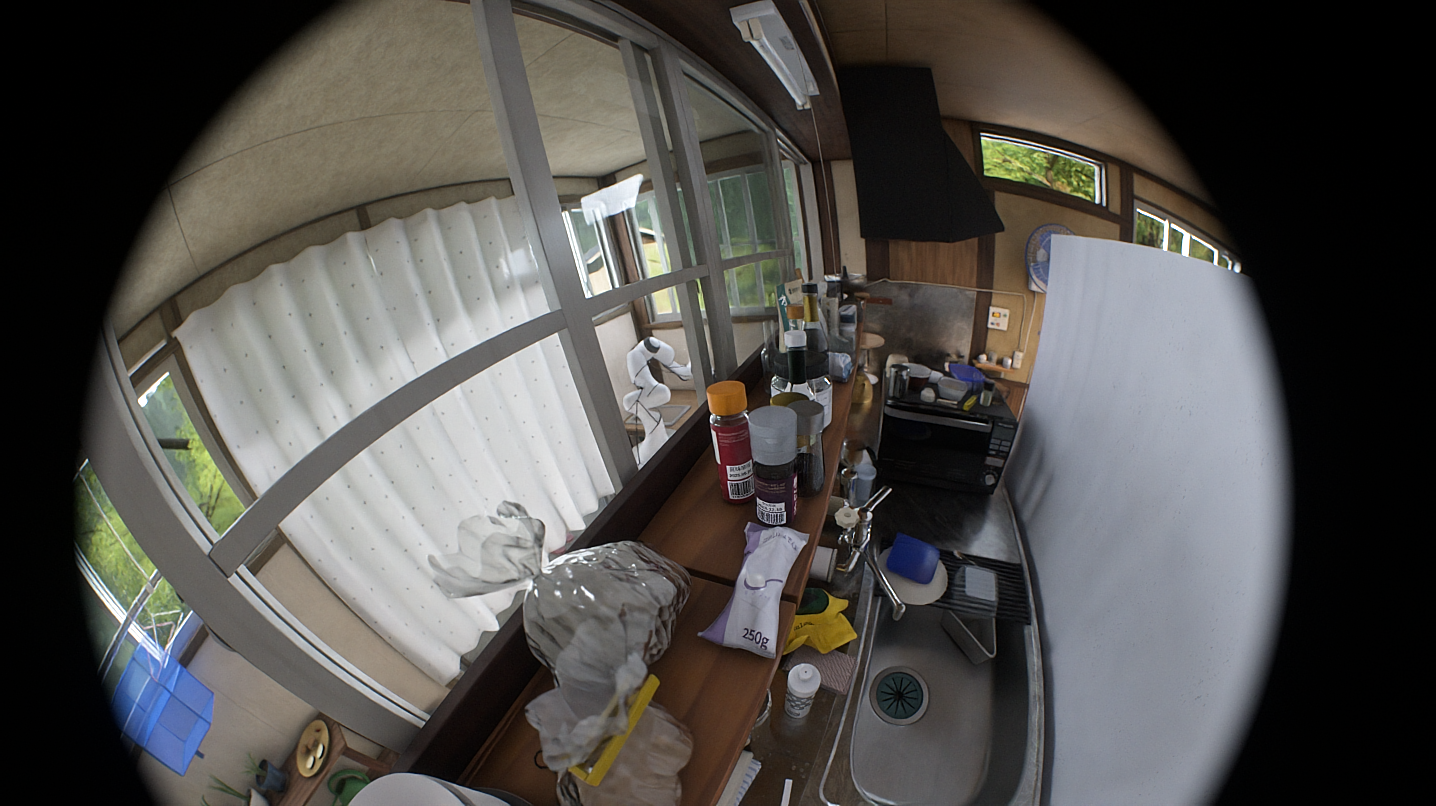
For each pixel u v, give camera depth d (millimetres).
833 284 1202
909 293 1569
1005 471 1186
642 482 453
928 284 1476
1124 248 255
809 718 603
